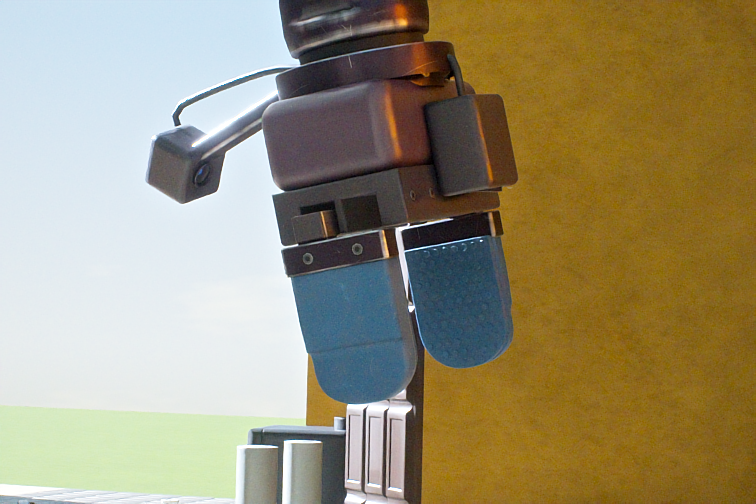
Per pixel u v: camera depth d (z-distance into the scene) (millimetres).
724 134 996
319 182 691
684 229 1000
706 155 999
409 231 778
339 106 681
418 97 700
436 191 702
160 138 776
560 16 1028
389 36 706
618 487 1005
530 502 1020
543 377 1021
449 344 771
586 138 1020
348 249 672
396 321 669
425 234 775
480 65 1041
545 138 1027
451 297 770
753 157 990
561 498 1014
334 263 675
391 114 678
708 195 997
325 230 680
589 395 1012
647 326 1004
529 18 1034
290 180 693
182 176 772
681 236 1001
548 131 1027
